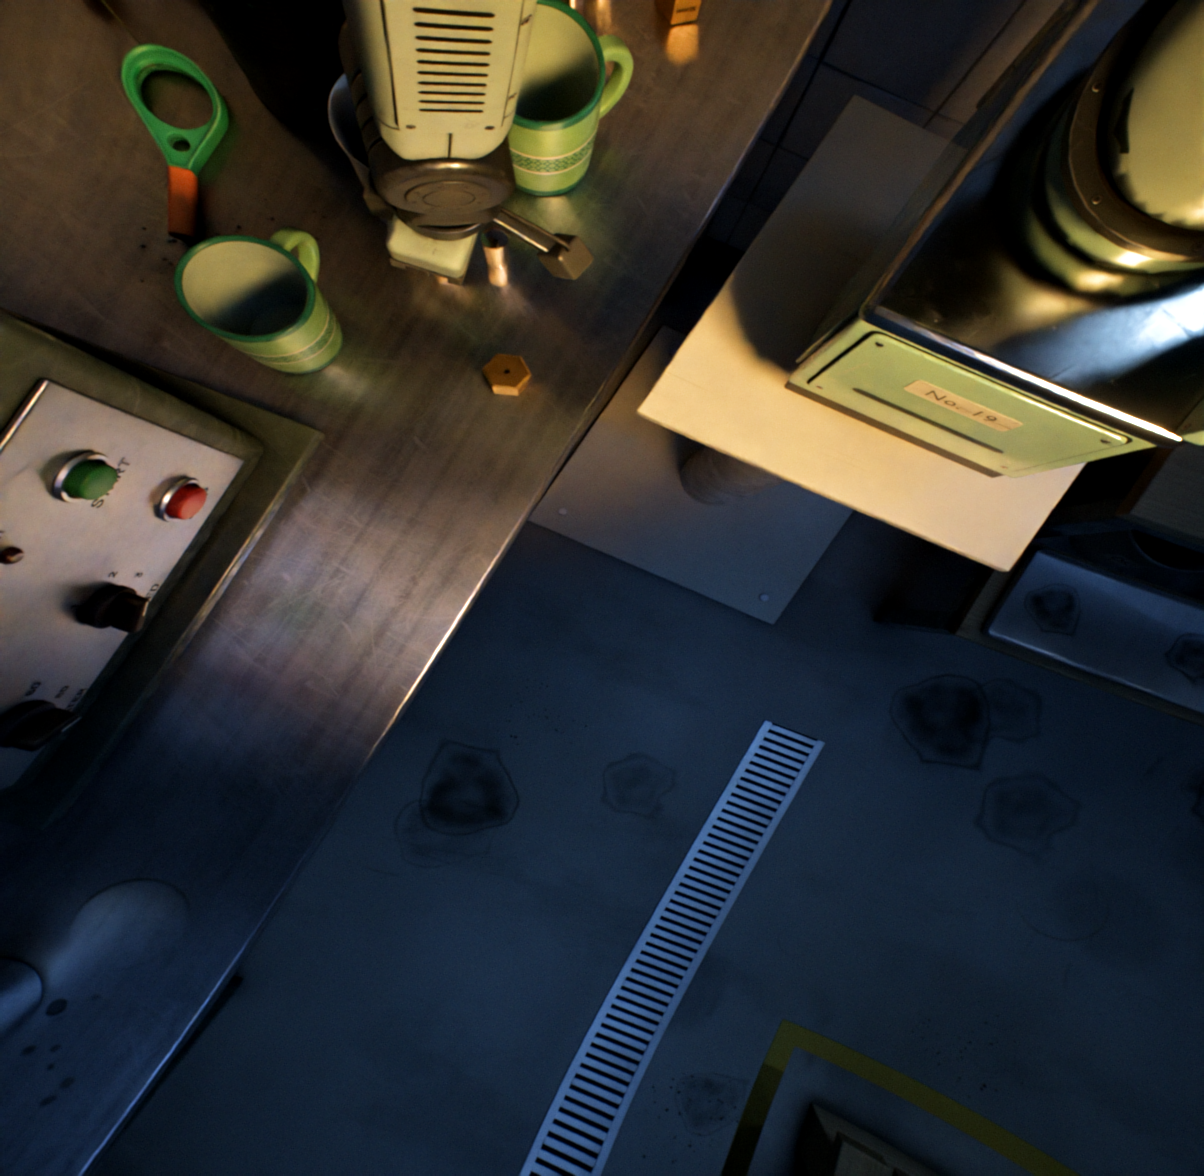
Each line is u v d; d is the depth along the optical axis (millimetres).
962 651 1600
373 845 1517
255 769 688
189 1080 1495
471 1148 1526
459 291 705
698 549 1553
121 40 690
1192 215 432
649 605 1558
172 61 682
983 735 1601
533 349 708
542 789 1540
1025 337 474
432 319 703
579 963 1541
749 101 723
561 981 1539
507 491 705
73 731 650
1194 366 480
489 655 1536
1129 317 478
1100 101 444
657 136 718
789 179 1227
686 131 720
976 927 1594
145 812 682
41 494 428
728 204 1347
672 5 703
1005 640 1270
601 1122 1540
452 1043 1524
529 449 707
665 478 1550
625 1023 1546
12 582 451
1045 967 1602
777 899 1569
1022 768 1605
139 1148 1492
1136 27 444
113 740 654
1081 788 1612
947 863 1592
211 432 556
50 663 537
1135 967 1612
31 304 681
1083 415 488
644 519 1546
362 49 326
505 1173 1530
